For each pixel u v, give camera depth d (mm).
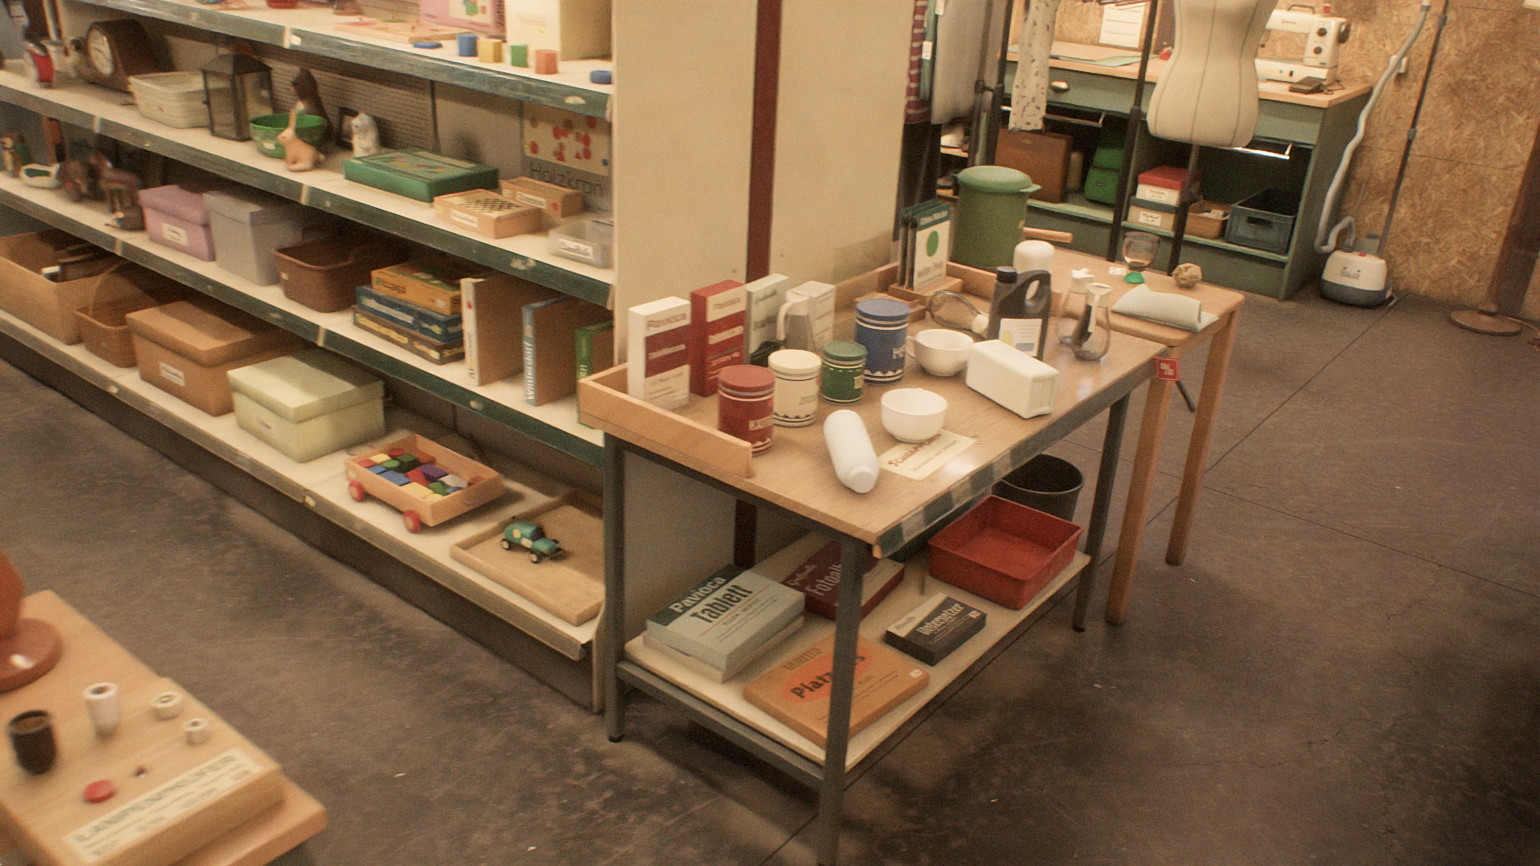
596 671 2618
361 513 3023
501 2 2783
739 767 2532
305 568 3133
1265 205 5864
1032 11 4185
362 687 2710
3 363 4204
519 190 2775
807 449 2168
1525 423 4358
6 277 4021
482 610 2821
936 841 2368
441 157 2932
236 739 1269
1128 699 2802
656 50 2205
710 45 2311
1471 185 5389
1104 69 5590
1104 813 2460
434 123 3108
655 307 2201
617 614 2450
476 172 2818
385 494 3007
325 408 3242
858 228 2895
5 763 1221
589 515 3051
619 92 2166
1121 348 2698
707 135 2381
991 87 4482
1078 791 2515
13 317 4082
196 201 3453
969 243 3056
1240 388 4529
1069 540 2825
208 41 3643
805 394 2223
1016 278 2486
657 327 2195
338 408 3273
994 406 2378
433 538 2932
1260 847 2395
